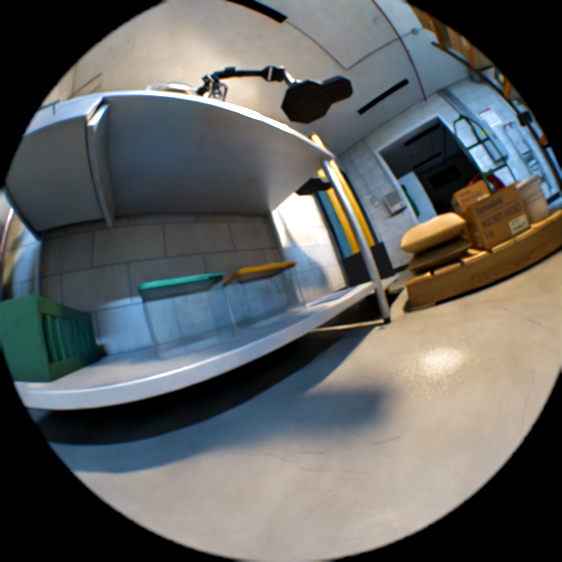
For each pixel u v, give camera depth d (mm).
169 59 543
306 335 974
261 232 1158
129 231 624
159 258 703
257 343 282
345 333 759
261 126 494
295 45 795
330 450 162
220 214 998
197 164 568
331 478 105
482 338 198
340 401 290
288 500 78
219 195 825
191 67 780
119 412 267
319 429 222
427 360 277
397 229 2604
